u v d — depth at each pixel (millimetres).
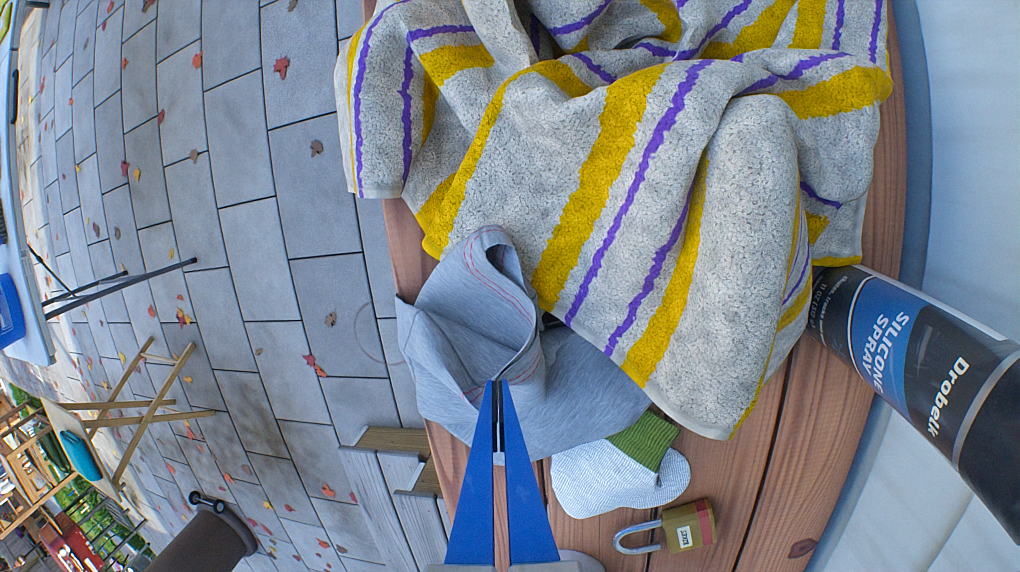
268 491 1659
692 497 311
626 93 153
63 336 1728
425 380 269
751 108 137
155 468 1869
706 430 171
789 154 131
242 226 1247
